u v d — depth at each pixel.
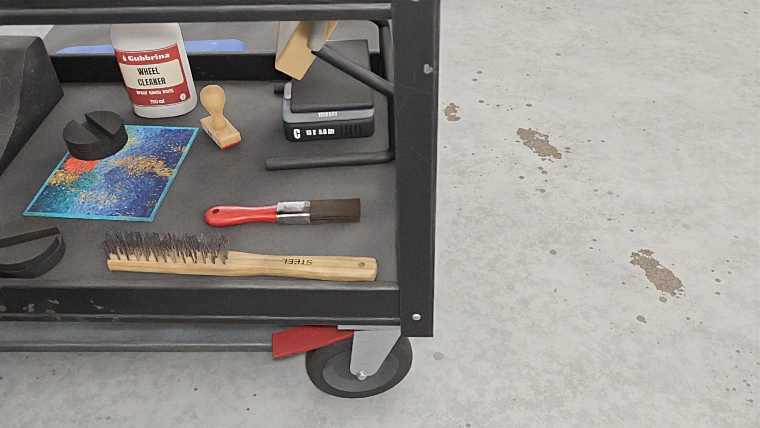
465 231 1.051
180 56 0.920
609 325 0.910
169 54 0.905
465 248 1.024
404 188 0.570
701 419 0.804
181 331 0.924
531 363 0.871
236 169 0.873
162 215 0.814
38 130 0.954
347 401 0.840
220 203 0.826
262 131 0.932
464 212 1.082
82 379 0.879
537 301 0.944
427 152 0.544
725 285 0.952
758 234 1.022
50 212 0.822
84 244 0.782
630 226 1.045
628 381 0.846
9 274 0.735
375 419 0.821
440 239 1.040
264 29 1.543
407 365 0.804
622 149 1.184
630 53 1.418
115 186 0.853
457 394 0.842
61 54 1.022
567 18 1.540
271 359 0.890
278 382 0.864
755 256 0.990
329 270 0.719
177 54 0.914
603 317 0.920
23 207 0.834
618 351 0.879
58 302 0.694
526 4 1.597
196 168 0.878
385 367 0.814
